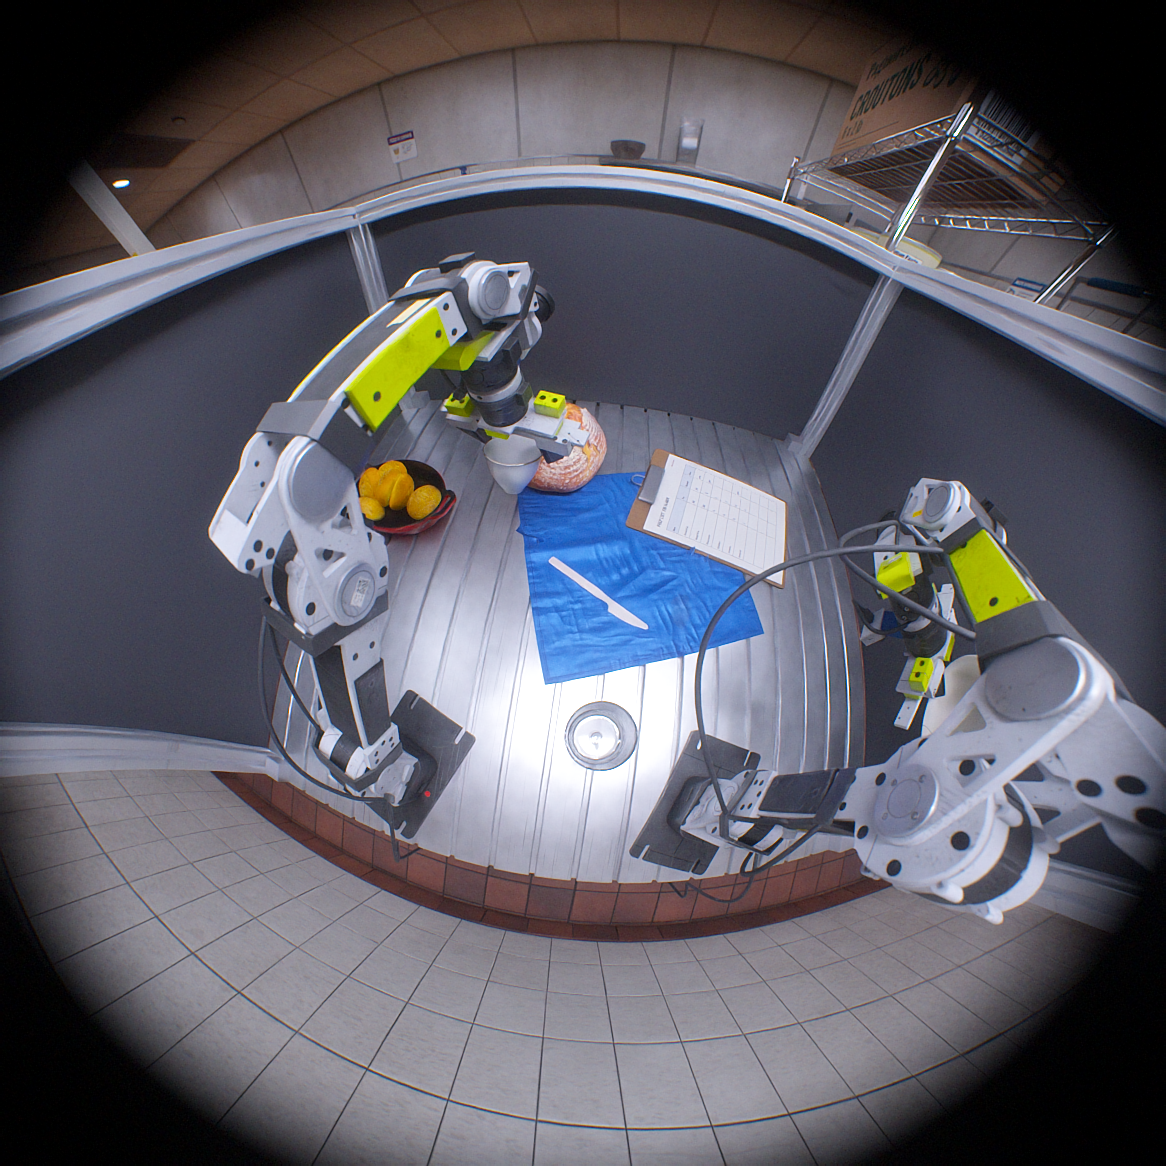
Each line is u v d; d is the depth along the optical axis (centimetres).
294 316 30.0
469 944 54.1
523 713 46.2
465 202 30.2
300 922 35.1
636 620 52.1
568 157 118.2
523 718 45.9
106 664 12.4
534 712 46.3
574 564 56.6
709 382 65.7
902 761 10.5
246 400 28.4
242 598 36.5
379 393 14.9
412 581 54.9
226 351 21.1
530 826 38.8
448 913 68.9
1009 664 5.8
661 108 76.1
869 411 44.5
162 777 49.1
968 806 5.1
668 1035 24.9
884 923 40.8
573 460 57.3
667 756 43.4
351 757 25.6
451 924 62.8
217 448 25.9
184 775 59.4
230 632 33.6
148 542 17.5
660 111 78.0
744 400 67.5
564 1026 27.9
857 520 53.8
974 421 19.6
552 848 37.2
